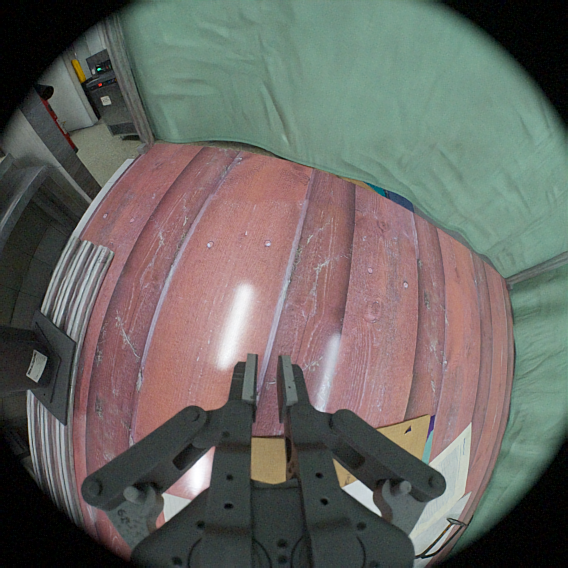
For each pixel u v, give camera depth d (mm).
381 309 234
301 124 221
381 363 211
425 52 73
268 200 257
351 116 190
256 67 152
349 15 60
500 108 76
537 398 146
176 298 195
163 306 190
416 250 281
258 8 67
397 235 282
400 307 240
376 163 265
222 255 220
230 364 185
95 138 1338
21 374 56
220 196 247
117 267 190
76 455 88
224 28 93
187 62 132
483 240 299
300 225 251
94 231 196
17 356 58
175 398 161
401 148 223
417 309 245
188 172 254
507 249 285
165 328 183
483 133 125
